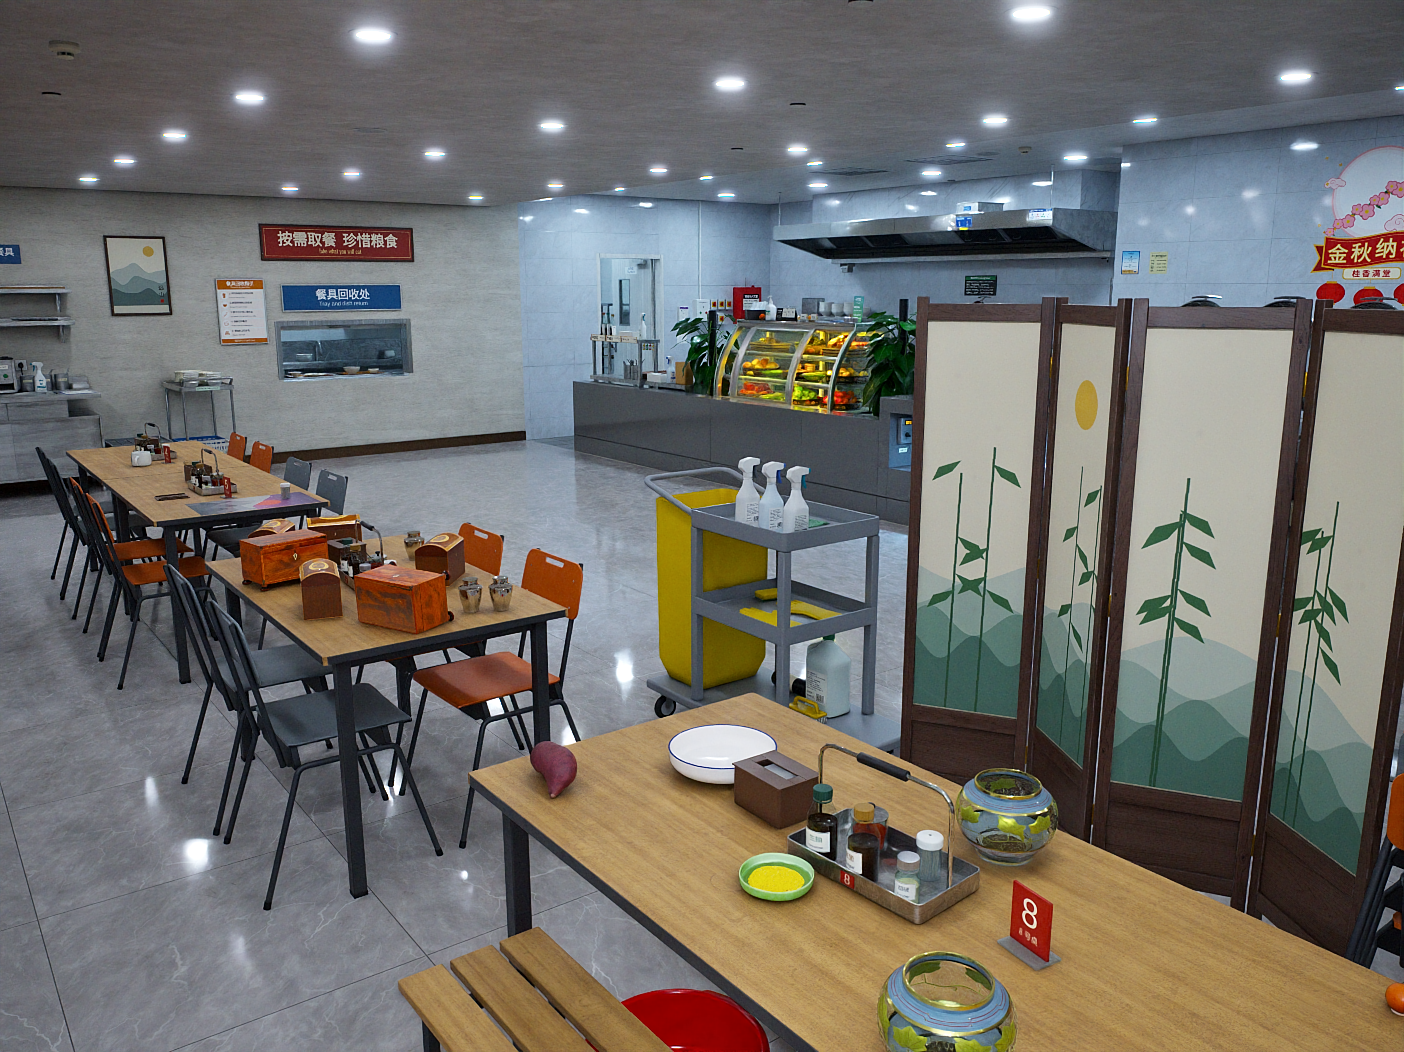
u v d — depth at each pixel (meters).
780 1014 1.472
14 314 9.395
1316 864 2.606
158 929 2.975
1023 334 3.183
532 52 4.113
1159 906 1.725
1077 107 5.385
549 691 3.632
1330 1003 1.487
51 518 8.335
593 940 2.928
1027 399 3.214
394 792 3.790
